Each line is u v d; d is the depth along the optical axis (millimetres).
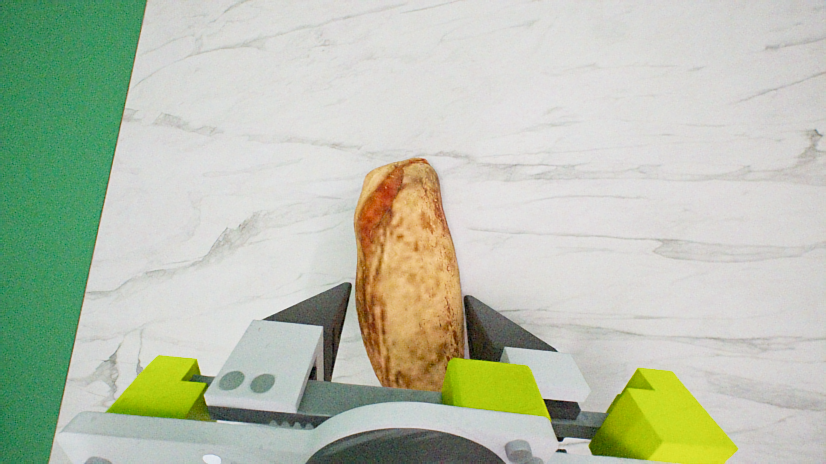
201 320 222
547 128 166
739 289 145
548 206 166
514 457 69
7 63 183
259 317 210
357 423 70
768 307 142
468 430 68
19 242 208
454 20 179
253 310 211
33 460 250
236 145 216
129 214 240
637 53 156
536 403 76
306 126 202
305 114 202
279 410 81
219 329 218
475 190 175
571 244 163
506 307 171
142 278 236
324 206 198
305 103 202
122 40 229
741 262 145
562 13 165
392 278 148
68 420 255
